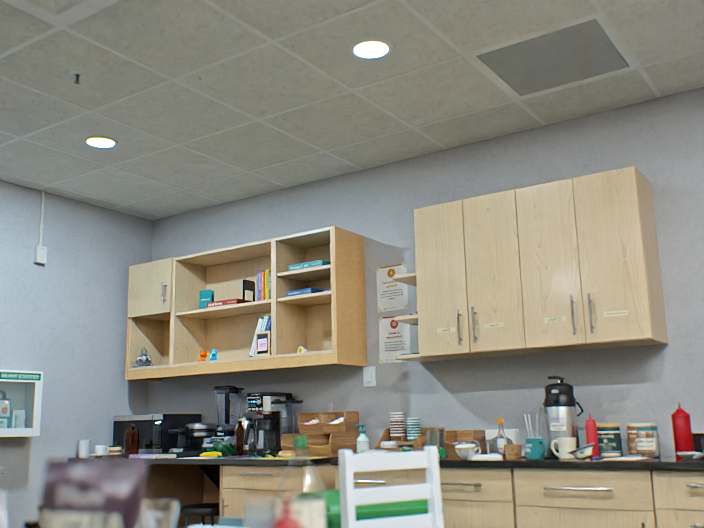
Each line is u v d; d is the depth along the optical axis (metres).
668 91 3.868
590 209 3.707
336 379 4.802
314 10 3.040
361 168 4.917
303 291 4.718
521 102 3.957
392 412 4.392
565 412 3.674
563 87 3.790
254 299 5.064
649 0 3.022
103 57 3.384
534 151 4.280
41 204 5.193
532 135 4.302
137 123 4.116
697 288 3.692
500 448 3.862
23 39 3.211
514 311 3.848
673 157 3.849
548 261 3.787
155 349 5.659
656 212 3.855
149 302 5.397
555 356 4.034
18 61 3.401
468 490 3.565
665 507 3.065
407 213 4.693
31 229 5.116
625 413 3.791
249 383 5.202
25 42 3.235
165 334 5.728
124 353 5.621
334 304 4.502
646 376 3.762
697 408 3.611
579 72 3.637
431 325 4.102
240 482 4.269
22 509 4.802
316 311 4.960
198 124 4.148
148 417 5.154
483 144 4.469
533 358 4.101
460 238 4.083
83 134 4.251
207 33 3.197
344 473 2.484
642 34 3.288
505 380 4.171
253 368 4.782
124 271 5.721
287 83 3.680
